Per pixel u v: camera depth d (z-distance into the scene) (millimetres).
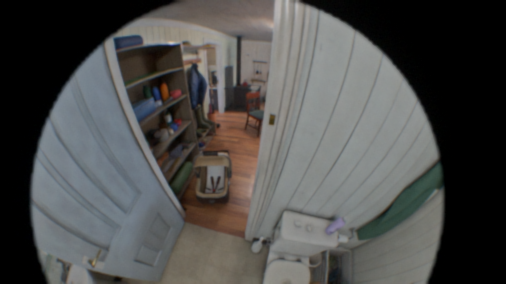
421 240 311
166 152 1705
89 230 442
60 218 263
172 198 1301
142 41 409
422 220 335
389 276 514
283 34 164
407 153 252
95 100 287
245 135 2683
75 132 263
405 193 369
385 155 329
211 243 1491
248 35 1704
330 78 233
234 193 1867
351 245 1065
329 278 1112
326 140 410
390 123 227
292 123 406
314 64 218
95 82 231
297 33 149
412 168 274
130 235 773
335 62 185
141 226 882
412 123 159
